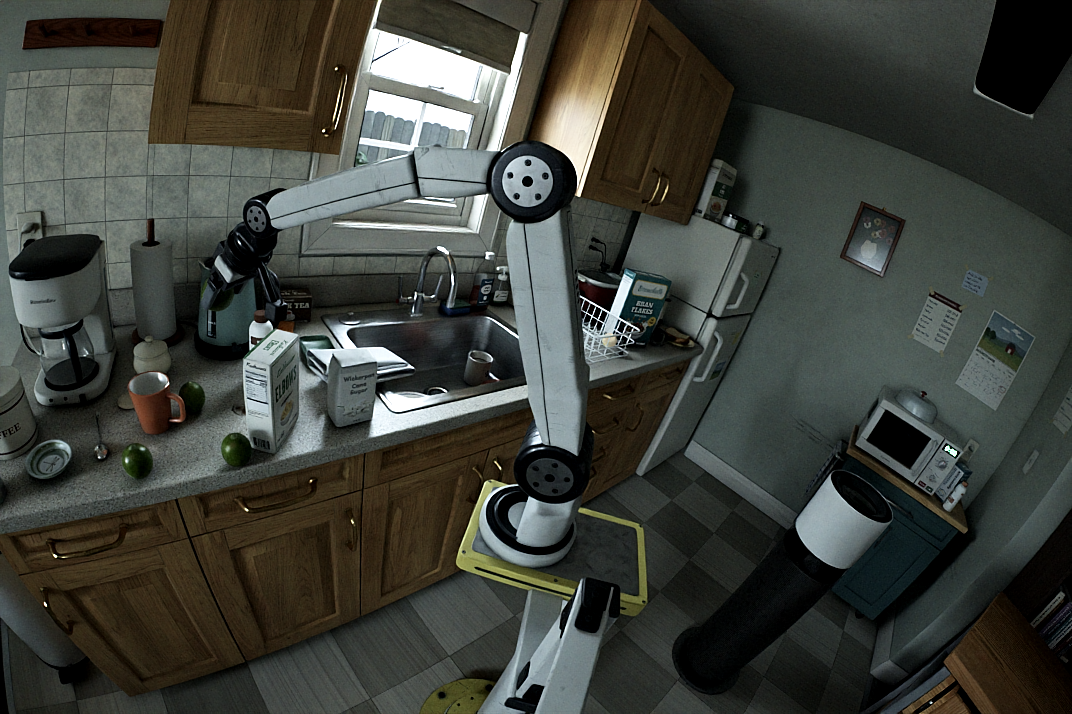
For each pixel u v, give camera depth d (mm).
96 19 446
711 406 2608
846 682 1317
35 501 371
